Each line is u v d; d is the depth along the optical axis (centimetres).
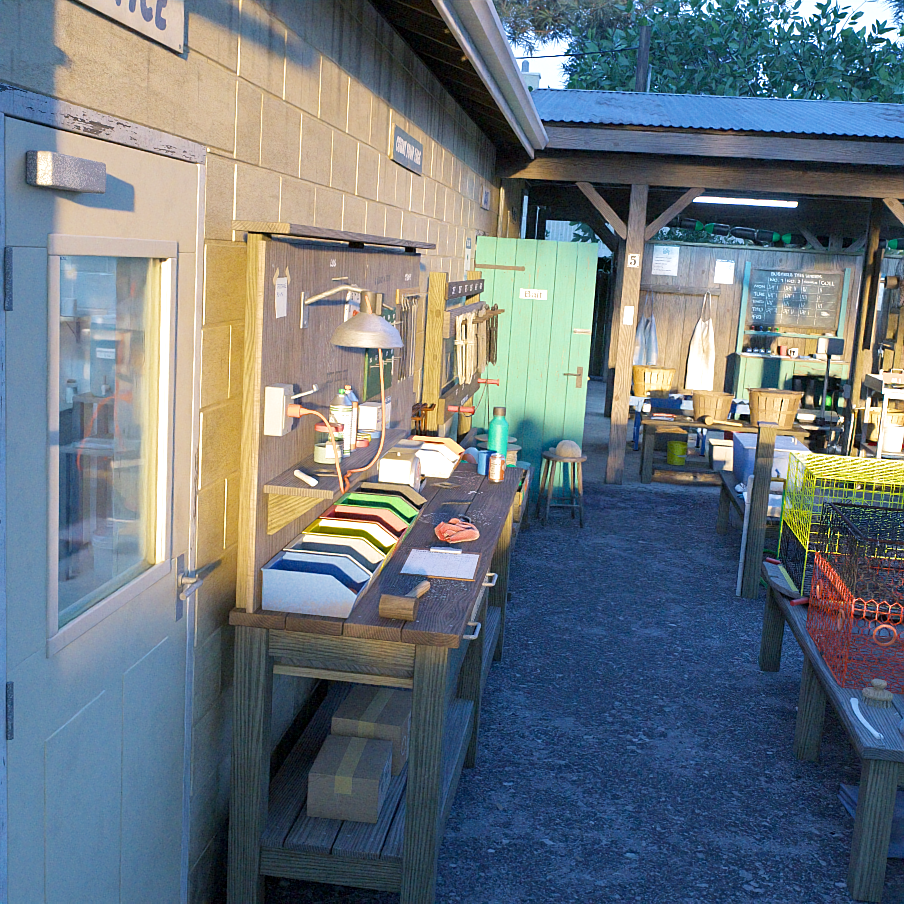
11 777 193.5
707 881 342.2
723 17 2107.7
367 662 289.5
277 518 291.8
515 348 840.5
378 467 444.3
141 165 226.1
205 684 292.8
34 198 184.8
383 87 454.5
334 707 389.7
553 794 392.1
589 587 647.9
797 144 856.1
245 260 296.9
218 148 269.6
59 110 190.5
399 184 508.5
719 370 1351.9
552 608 604.0
